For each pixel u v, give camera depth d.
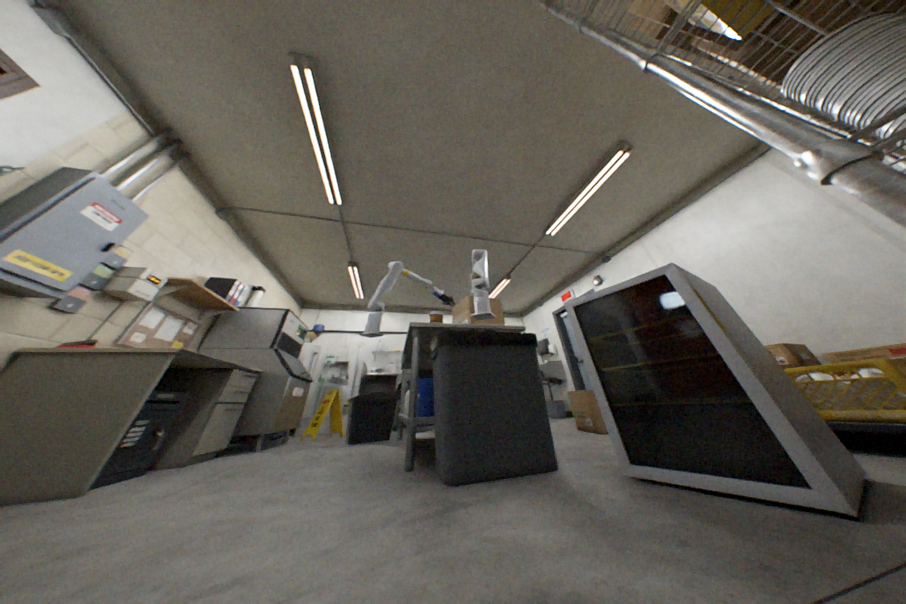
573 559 0.442
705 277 2.335
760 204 2.021
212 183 2.164
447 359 1.120
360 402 2.253
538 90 1.638
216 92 1.560
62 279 1.211
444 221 2.759
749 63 0.711
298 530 0.607
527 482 0.872
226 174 2.091
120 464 1.192
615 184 2.397
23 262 1.082
